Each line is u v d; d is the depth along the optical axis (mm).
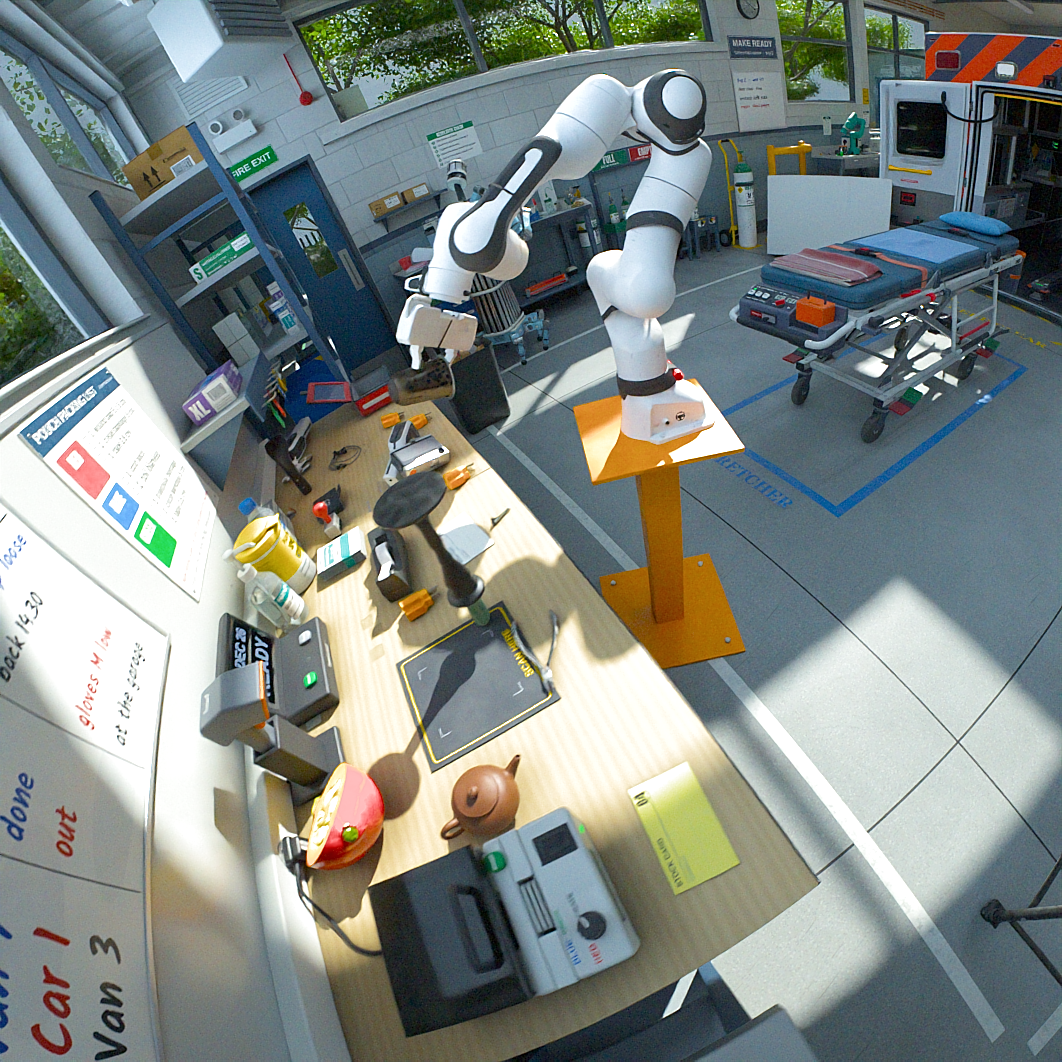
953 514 1356
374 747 622
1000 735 911
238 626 697
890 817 949
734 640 1415
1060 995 469
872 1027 673
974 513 1319
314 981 415
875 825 956
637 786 477
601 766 507
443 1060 356
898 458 1602
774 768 1156
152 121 1623
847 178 2356
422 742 600
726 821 424
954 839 837
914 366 1911
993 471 1376
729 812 429
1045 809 742
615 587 1701
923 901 792
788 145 3244
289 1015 369
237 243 1080
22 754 269
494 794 470
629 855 439
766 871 381
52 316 4390
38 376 484
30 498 391
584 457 2255
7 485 356
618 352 821
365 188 2633
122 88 1281
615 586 1704
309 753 583
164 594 609
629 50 2272
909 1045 605
